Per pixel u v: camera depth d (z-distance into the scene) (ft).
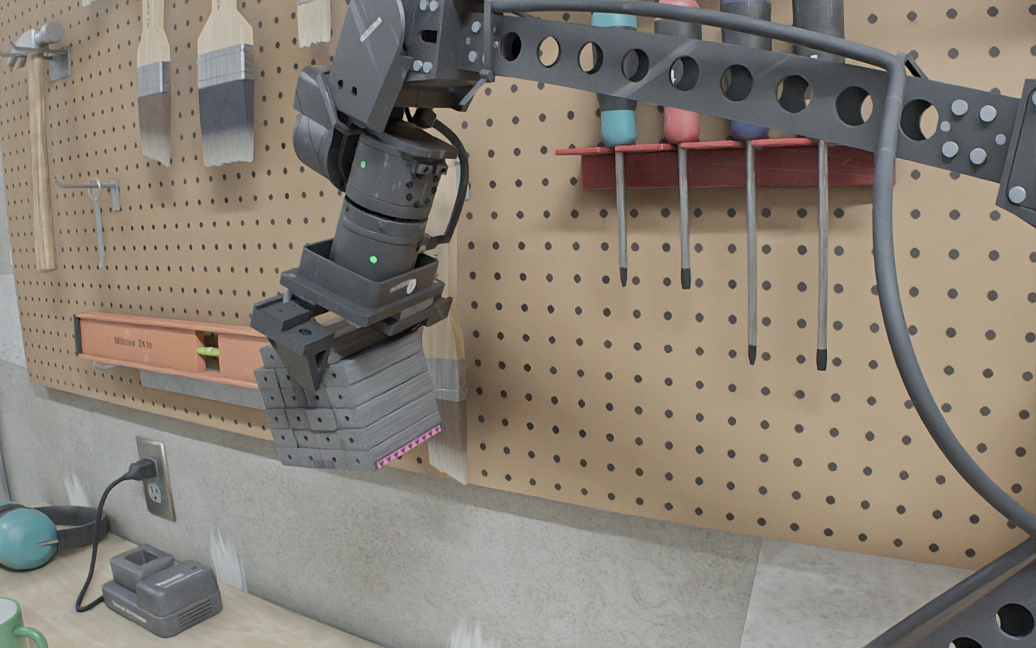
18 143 3.726
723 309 1.932
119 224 3.289
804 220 1.788
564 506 2.386
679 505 2.089
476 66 1.455
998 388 1.615
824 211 1.659
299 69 2.549
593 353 2.149
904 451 1.750
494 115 2.182
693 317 1.978
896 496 1.776
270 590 3.284
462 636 2.715
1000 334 1.596
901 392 1.734
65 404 4.035
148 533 3.776
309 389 1.837
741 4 1.628
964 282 1.620
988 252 1.582
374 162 1.639
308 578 3.121
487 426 2.385
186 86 2.886
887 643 1.059
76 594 3.293
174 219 3.056
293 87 2.577
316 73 1.740
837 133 1.041
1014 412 1.604
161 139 2.780
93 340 3.364
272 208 2.728
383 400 1.824
